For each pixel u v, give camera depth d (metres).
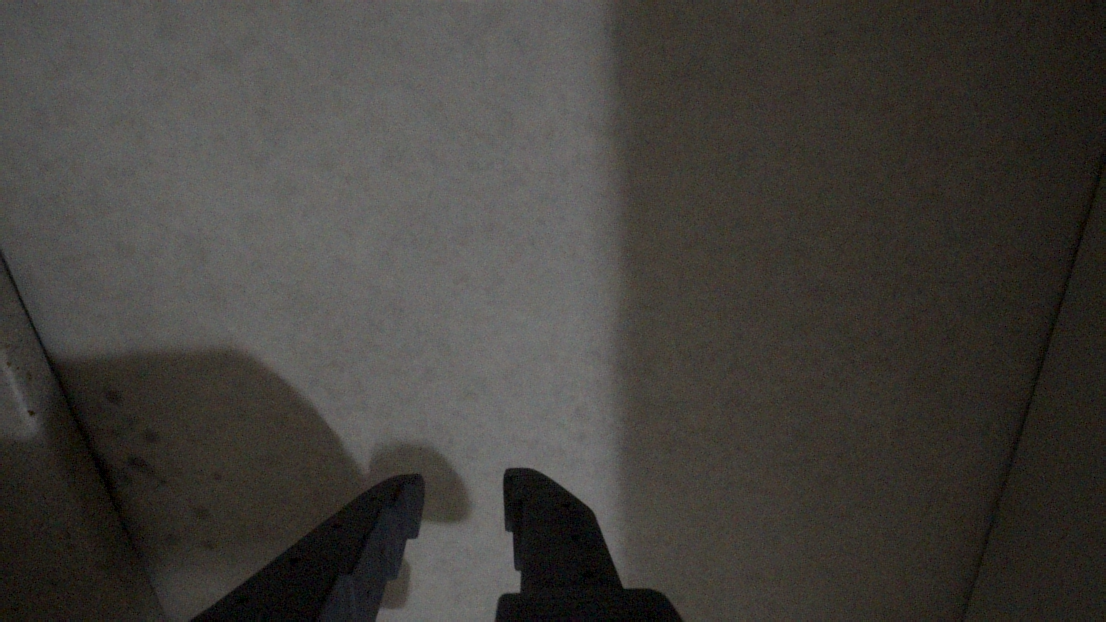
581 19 0.202
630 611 0.069
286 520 0.283
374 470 0.274
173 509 0.278
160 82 0.205
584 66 0.208
